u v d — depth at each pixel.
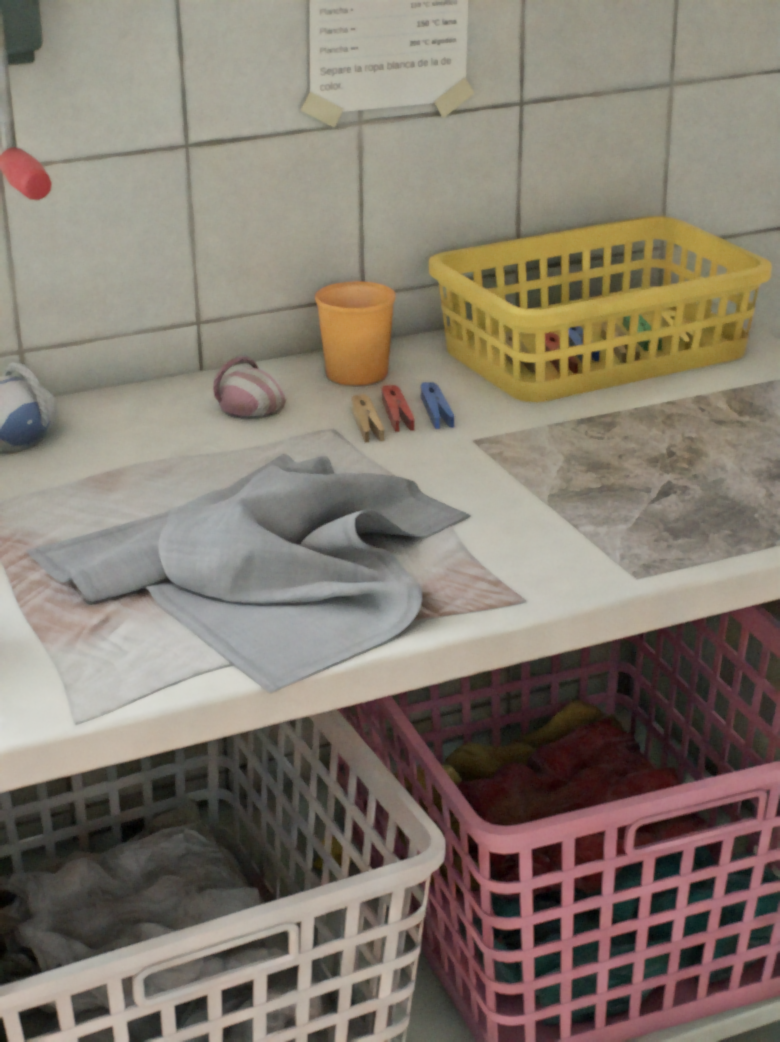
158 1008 1.212
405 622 1.151
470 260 1.569
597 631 1.188
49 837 1.601
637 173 1.648
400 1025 1.335
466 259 1.567
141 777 1.623
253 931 1.217
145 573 1.194
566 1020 1.413
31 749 1.049
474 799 1.575
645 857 1.349
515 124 1.577
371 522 1.238
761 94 1.667
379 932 1.273
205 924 1.195
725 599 1.223
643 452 1.385
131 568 1.193
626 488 1.330
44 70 1.392
